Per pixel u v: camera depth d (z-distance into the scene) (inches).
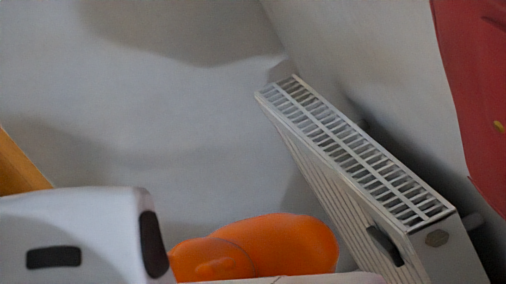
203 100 61.20
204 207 66.03
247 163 65.19
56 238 15.82
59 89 57.32
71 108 58.29
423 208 43.54
